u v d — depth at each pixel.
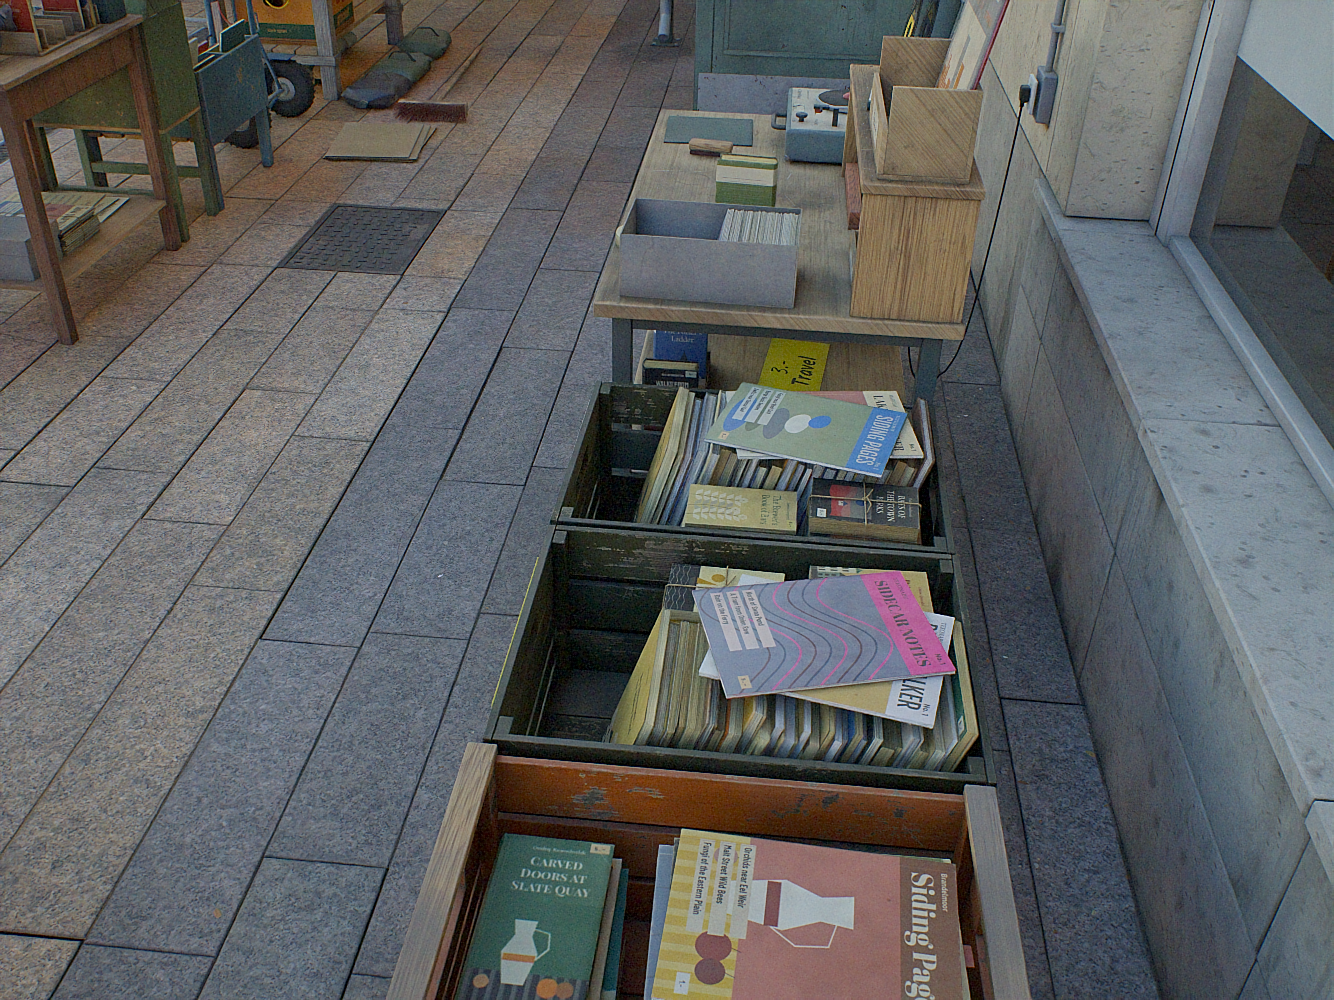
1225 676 1.766
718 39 5.229
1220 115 2.689
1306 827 1.485
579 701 1.848
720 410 2.041
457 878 1.245
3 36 3.434
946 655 1.491
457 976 1.368
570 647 1.887
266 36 5.754
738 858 1.248
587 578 1.849
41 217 3.459
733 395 2.023
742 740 1.449
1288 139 3.112
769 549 1.752
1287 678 1.615
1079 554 2.587
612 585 1.817
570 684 1.879
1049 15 3.330
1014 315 3.449
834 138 2.805
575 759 1.422
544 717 1.799
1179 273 2.732
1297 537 1.886
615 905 1.363
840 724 1.442
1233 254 2.833
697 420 2.051
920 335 2.167
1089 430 2.581
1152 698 2.072
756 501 1.873
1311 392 2.216
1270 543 1.871
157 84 4.047
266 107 5.110
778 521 1.829
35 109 3.414
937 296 2.135
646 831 1.439
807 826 1.408
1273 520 1.923
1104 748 2.319
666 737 1.446
